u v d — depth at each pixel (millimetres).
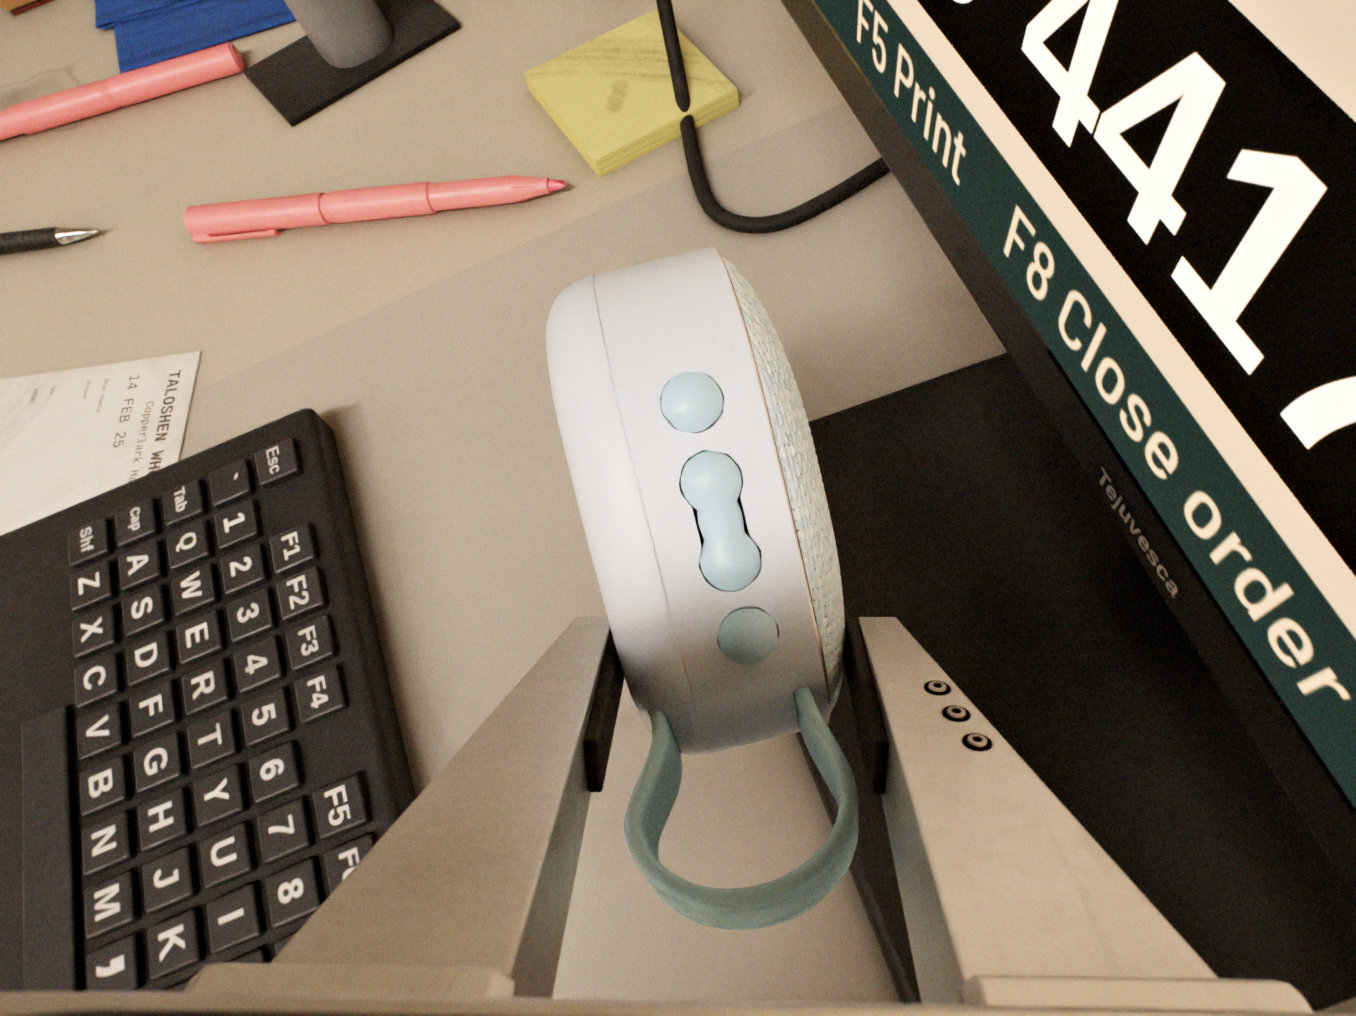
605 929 269
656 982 261
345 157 433
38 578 330
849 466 314
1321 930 238
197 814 278
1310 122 112
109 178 446
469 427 355
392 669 313
